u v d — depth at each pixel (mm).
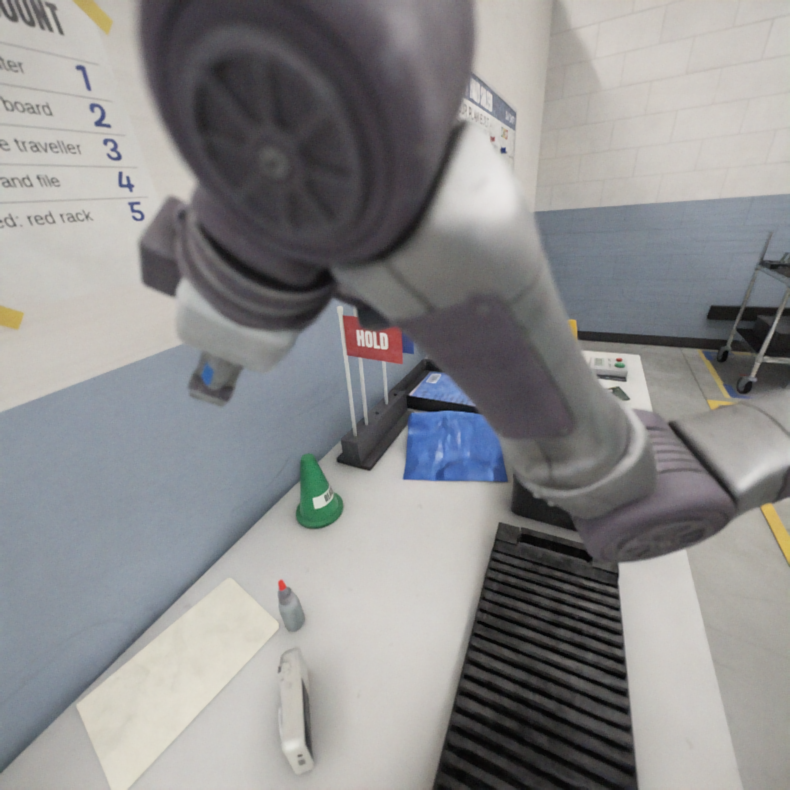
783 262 2411
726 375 2767
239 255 122
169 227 154
